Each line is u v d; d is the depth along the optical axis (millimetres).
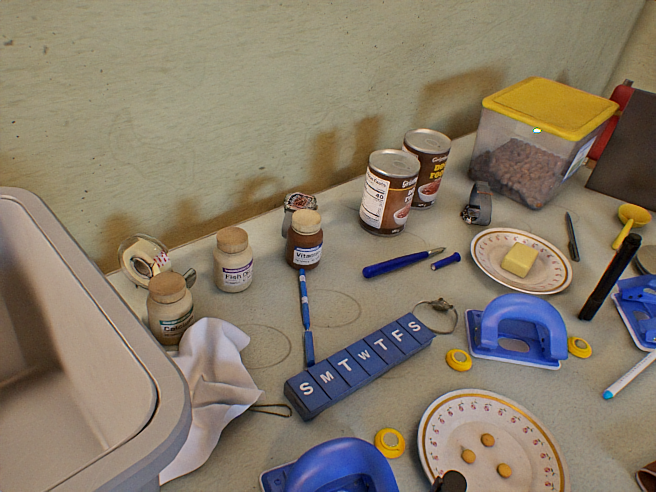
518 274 689
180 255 663
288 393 513
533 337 597
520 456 479
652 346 602
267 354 550
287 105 737
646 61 1509
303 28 680
